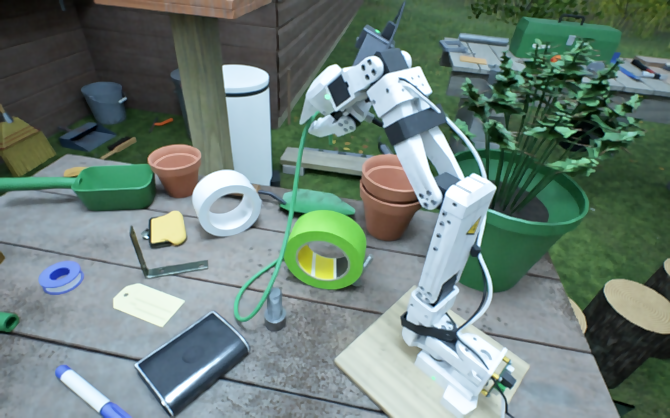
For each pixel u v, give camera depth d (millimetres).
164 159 729
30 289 531
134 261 588
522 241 491
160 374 422
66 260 578
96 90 2810
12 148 2135
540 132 419
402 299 551
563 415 442
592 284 1811
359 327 520
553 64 430
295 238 516
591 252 2007
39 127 2491
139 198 670
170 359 438
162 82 2857
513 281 573
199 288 554
